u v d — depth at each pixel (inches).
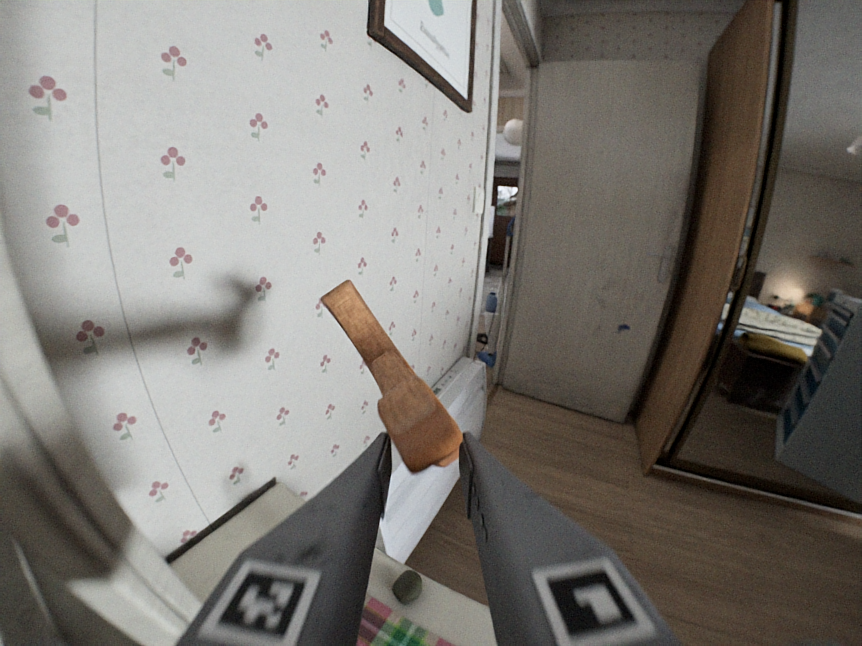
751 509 34.77
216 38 7.27
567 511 41.34
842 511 26.72
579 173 54.38
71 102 4.68
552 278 63.74
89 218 5.94
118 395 7.46
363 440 22.30
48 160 4.67
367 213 17.32
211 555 9.59
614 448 54.81
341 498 2.69
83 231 5.88
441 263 28.01
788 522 30.51
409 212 21.31
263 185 11.01
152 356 8.43
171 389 9.20
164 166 7.46
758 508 34.58
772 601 21.10
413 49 16.19
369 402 22.00
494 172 253.34
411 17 15.02
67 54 4.19
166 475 9.16
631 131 46.30
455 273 31.63
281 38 9.27
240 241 10.78
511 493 2.73
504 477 3.07
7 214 4.18
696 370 38.32
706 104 40.29
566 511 41.36
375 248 18.81
